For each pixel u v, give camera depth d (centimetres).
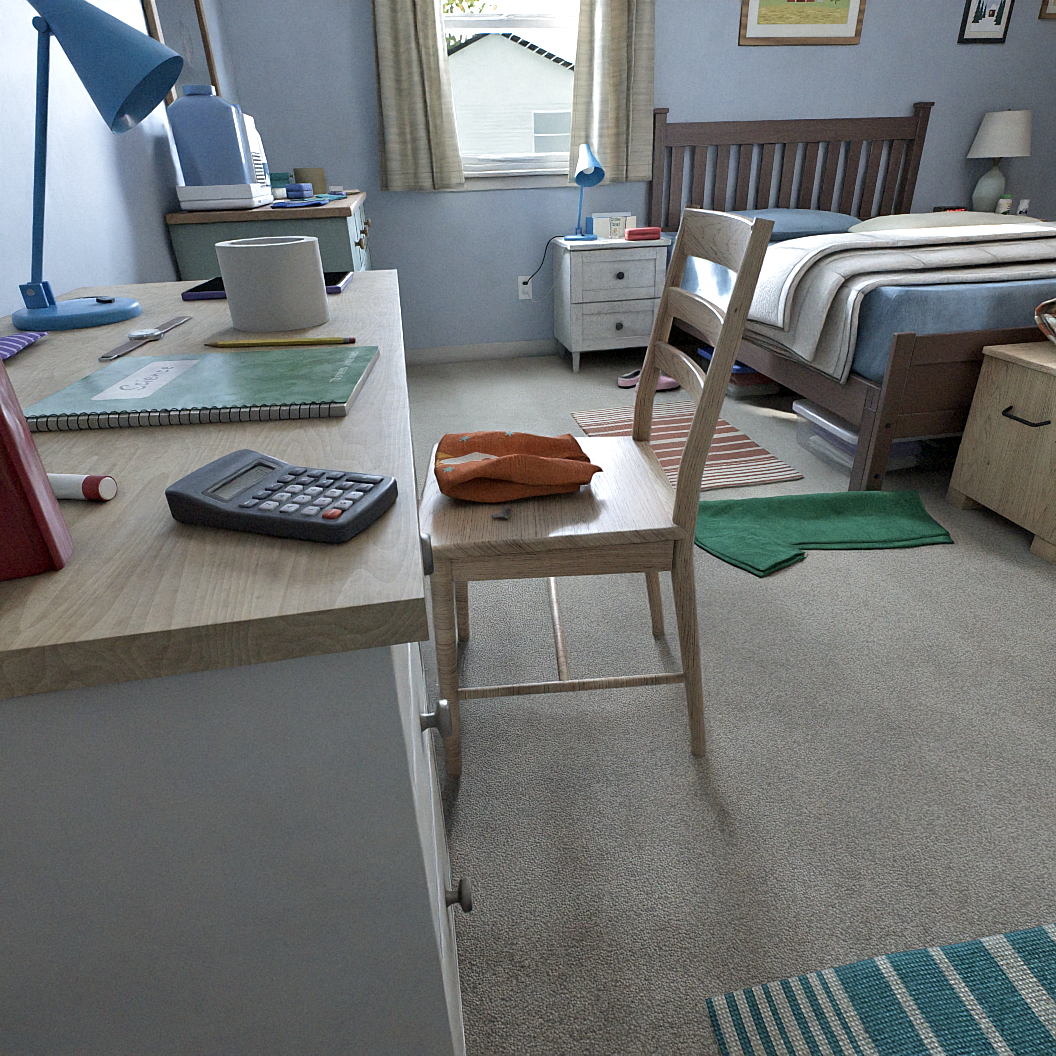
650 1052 80.9
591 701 133.9
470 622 158.3
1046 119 368.3
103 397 59.2
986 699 131.0
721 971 88.7
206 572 34.6
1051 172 382.1
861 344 200.6
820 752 120.7
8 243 108.8
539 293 360.9
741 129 336.4
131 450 50.4
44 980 40.6
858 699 132.1
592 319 329.3
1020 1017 82.4
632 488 110.9
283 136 309.0
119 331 89.8
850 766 117.7
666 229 351.4
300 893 41.2
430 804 63.6
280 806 37.8
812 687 135.5
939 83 350.1
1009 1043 80.1
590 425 272.2
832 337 208.4
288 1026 46.9
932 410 195.2
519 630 155.0
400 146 310.6
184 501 38.5
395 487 41.1
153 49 83.7
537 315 365.8
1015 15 342.1
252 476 41.9
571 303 325.2
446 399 310.7
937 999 84.4
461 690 111.3
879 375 195.3
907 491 199.7
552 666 143.6
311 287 87.3
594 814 110.7
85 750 33.8
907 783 114.2
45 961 39.9
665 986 87.3
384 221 332.0
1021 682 134.9
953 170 371.6
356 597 32.2
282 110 304.6
